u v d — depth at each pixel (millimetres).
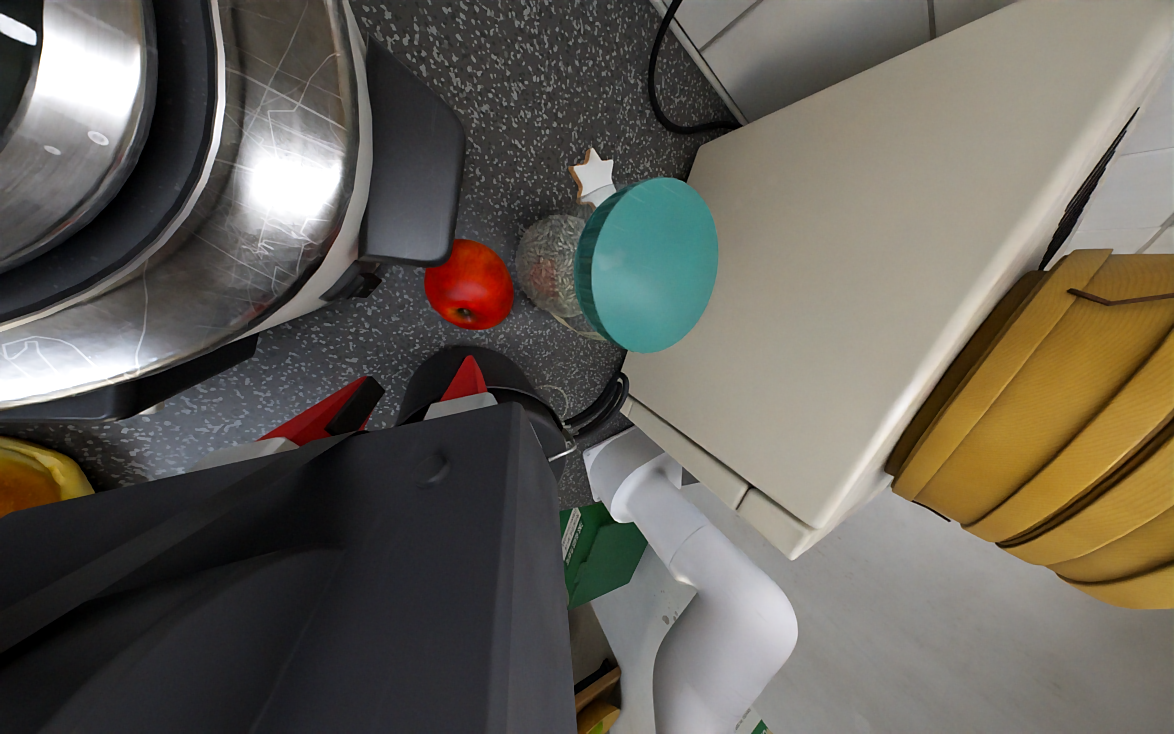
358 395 98
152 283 68
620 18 214
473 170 205
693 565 270
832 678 528
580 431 246
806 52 223
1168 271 122
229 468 53
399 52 165
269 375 194
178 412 179
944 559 434
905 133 148
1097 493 120
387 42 162
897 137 150
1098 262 136
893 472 207
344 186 80
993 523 154
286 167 72
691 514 312
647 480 359
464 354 226
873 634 489
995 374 139
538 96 207
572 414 355
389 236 109
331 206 80
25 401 67
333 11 67
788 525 173
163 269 68
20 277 56
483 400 75
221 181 68
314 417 83
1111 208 270
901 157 148
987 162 123
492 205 220
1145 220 271
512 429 54
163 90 56
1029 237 116
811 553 577
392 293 210
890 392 141
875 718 476
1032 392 131
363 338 213
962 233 127
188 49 55
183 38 54
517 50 191
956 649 415
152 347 73
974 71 130
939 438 156
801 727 559
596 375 349
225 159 67
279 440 71
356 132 79
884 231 150
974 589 408
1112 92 101
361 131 85
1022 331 136
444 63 176
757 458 193
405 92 96
